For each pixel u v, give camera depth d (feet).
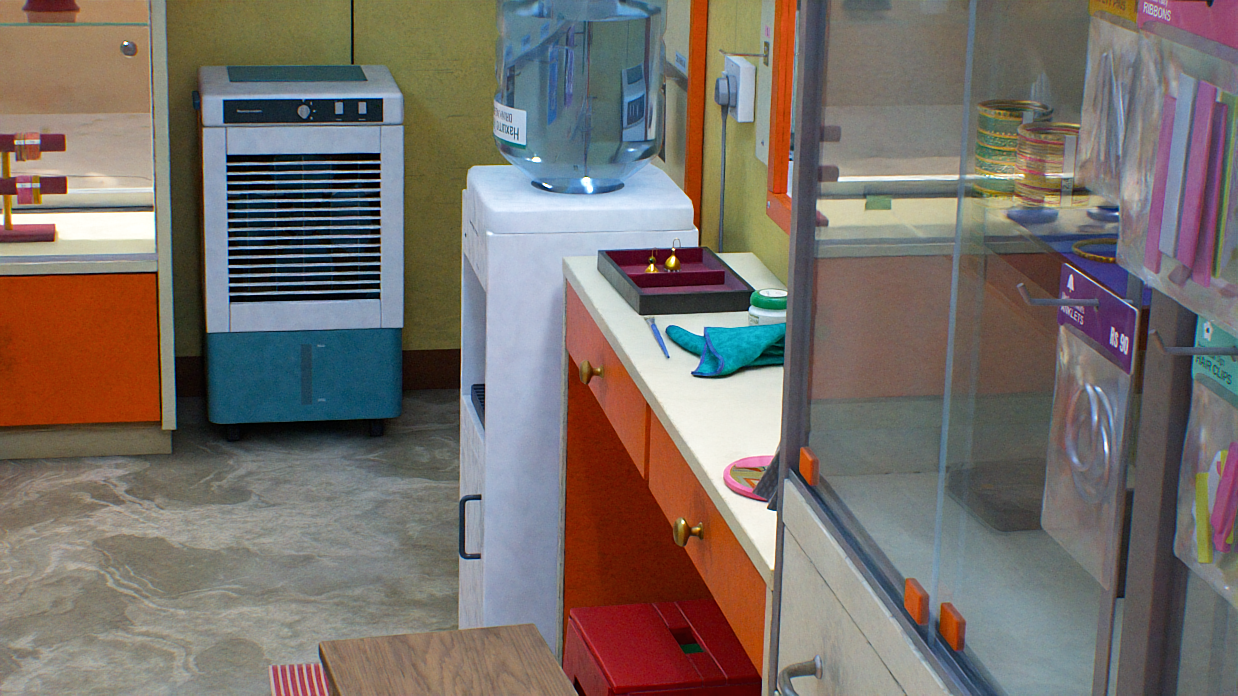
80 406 17.371
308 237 17.516
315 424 18.463
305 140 17.310
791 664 7.016
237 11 18.274
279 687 13.843
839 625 6.824
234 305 17.547
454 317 19.254
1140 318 4.456
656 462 10.169
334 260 18.705
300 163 17.356
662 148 13.867
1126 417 4.516
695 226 12.544
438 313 19.220
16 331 17.136
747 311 11.374
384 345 17.839
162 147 16.957
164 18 16.715
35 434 17.501
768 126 11.907
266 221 17.688
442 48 18.642
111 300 17.201
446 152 18.873
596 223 12.368
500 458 12.622
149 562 15.690
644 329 11.037
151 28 16.829
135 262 17.145
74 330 17.211
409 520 16.548
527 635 10.985
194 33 18.260
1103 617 4.653
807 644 7.166
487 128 18.881
